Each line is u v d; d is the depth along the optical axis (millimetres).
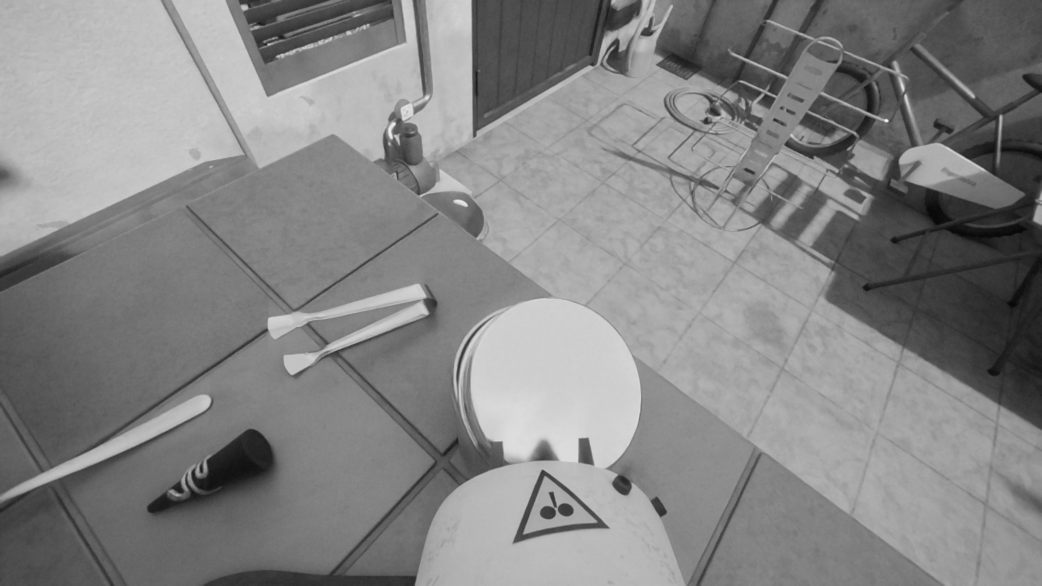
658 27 2249
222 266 338
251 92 1029
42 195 842
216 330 308
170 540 236
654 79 2264
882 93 1983
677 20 2354
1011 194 1602
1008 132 1798
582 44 2090
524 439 180
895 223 1807
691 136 2005
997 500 1180
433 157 1683
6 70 714
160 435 265
